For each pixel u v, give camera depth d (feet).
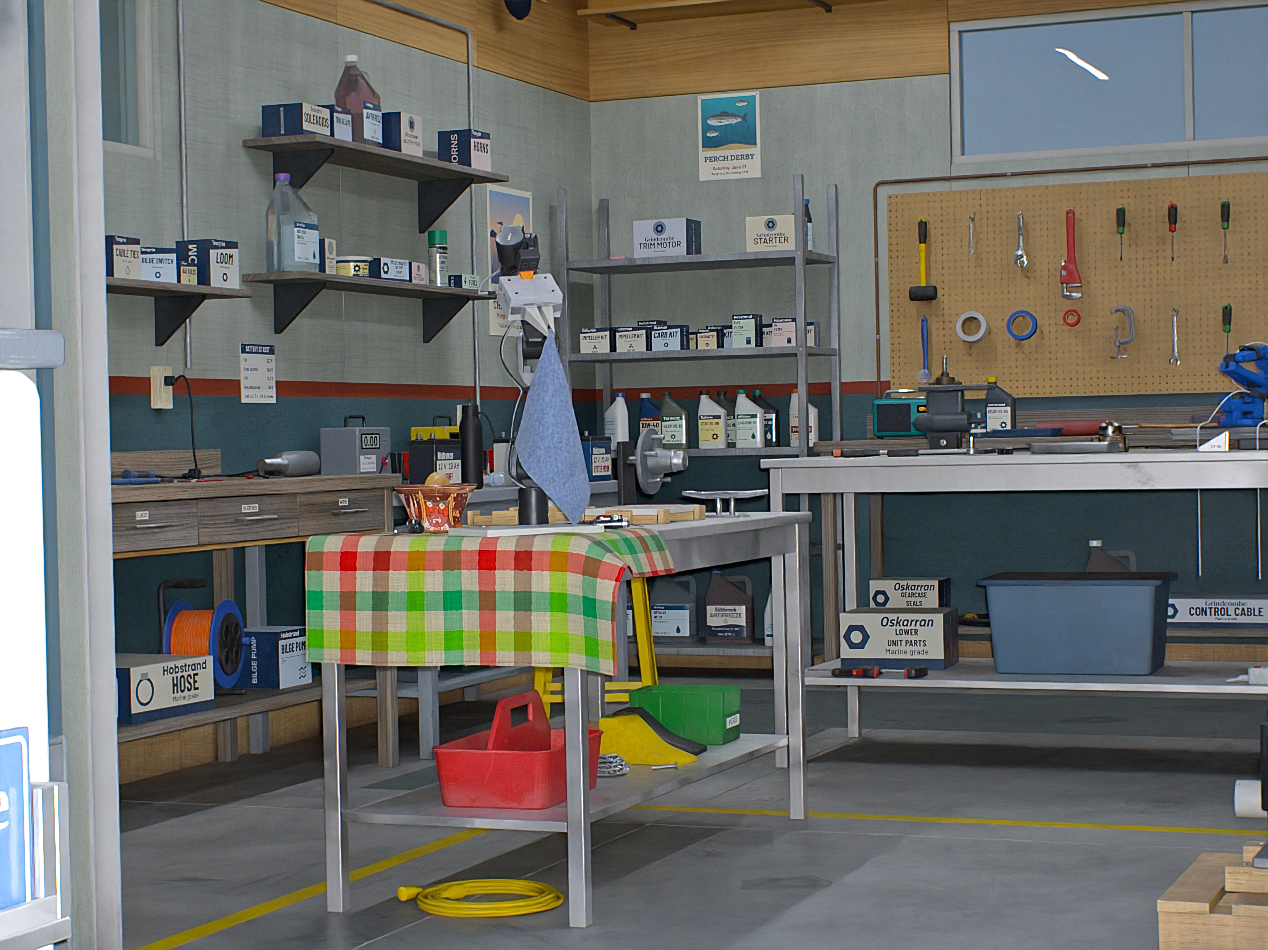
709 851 17.645
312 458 21.874
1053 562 29.956
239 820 19.578
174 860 17.747
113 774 14.166
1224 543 29.157
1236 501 29.091
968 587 30.374
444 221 28.132
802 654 19.022
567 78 31.508
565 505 15.478
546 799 15.548
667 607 30.737
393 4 26.888
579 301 31.773
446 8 28.257
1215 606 27.586
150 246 22.469
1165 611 22.174
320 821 19.437
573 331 31.576
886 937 14.509
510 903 15.406
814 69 30.990
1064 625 21.706
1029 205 29.902
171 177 22.812
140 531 18.784
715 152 31.518
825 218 30.979
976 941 14.341
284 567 24.646
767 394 31.332
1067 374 29.770
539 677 21.999
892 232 30.578
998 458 21.084
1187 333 29.268
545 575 14.895
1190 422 28.707
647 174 31.900
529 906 15.431
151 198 22.495
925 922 14.927
